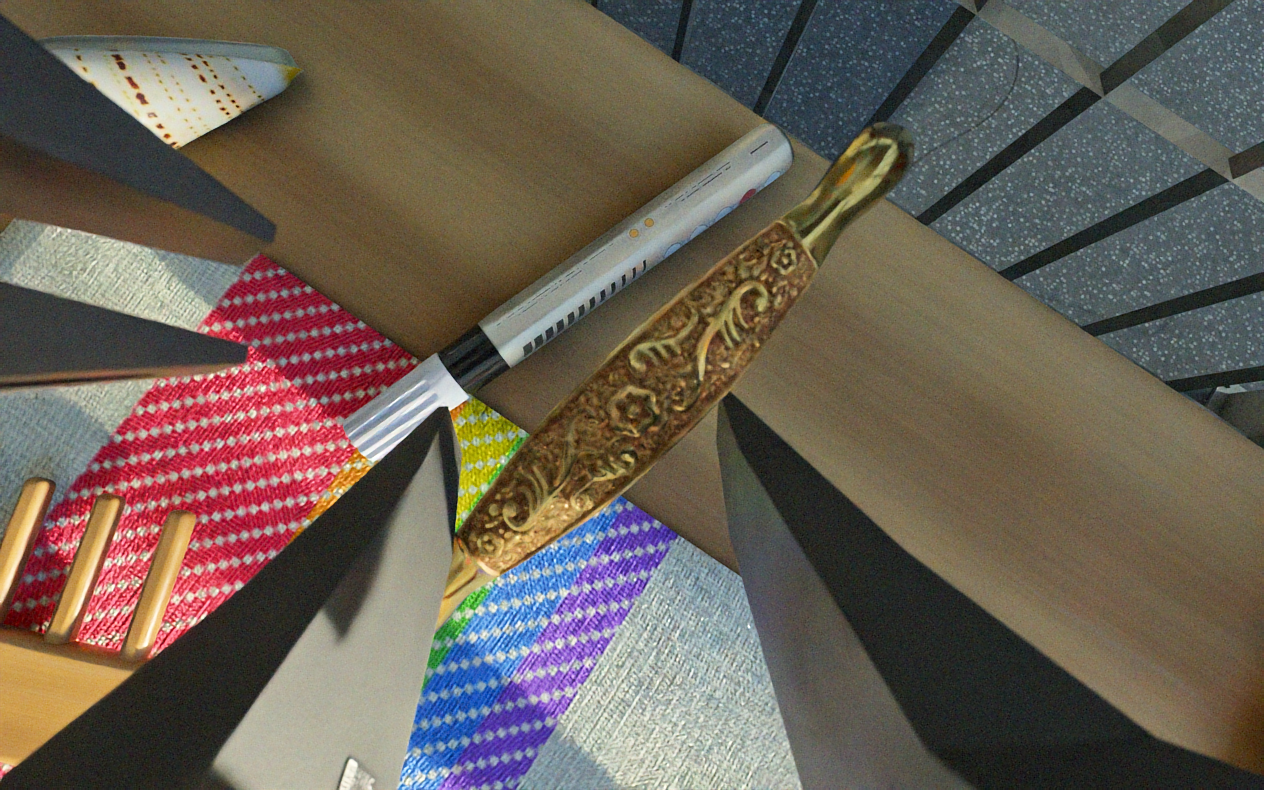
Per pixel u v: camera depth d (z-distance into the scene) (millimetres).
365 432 158
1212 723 176
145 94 154
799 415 179
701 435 176
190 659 55
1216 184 213
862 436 179
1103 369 187
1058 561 178
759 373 180
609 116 186
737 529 88
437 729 161
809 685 68
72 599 151
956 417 182
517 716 162
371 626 70
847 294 184
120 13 181
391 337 174
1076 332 189
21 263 168
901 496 178
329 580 63
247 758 51
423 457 82
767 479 75
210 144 178
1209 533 182
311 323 171
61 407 164
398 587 76
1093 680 175
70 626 151
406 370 171
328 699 62
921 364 183
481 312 177
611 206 183
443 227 179
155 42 164
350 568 65
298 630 58
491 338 160
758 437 83
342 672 64
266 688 53
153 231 52
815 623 63
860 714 56
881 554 63
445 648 163
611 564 168
